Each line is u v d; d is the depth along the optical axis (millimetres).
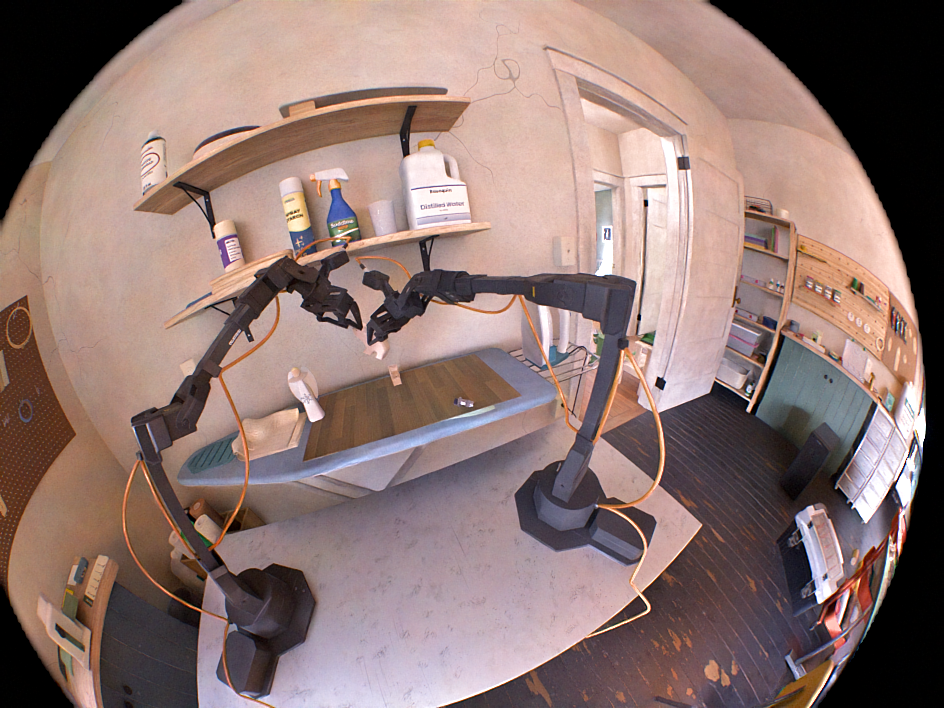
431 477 613
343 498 768
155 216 341
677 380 1487
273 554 456
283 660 258
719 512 854
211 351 263
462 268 786
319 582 403
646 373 1634
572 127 549
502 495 536
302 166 476
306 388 613
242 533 503
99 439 515
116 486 566
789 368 837
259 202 488
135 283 409
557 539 415
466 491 562
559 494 410
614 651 571
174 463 767
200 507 784
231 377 717
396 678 252
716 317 1227
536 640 280
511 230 756
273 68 219
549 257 843
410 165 468
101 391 471
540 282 255
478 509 516
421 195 515
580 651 620
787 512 576
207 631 265
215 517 846
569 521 407
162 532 783
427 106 370
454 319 874
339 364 832
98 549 316
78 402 394
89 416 461
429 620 336
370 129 437
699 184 690
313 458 521
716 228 849
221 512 979
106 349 430
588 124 1534
